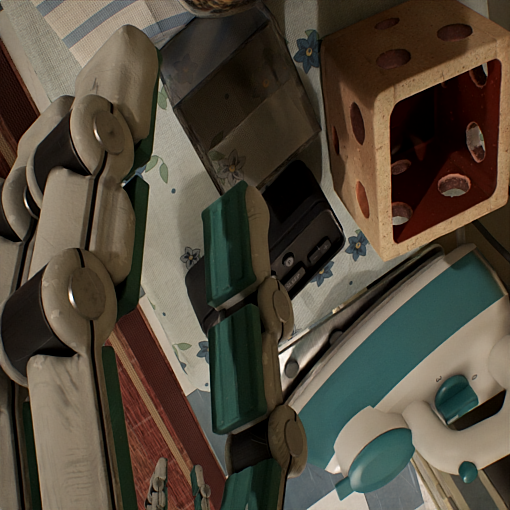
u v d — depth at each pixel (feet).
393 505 7.543
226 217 0.632
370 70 1.461
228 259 0.614
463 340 1.972
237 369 0.572
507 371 1.959
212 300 0.618
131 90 0.470
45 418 0.365
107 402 0.370
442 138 1.811
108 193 0.425
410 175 1.756
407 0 1.696
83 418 0.364
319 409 2.087
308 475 6.847
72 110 0.425
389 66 1.524
